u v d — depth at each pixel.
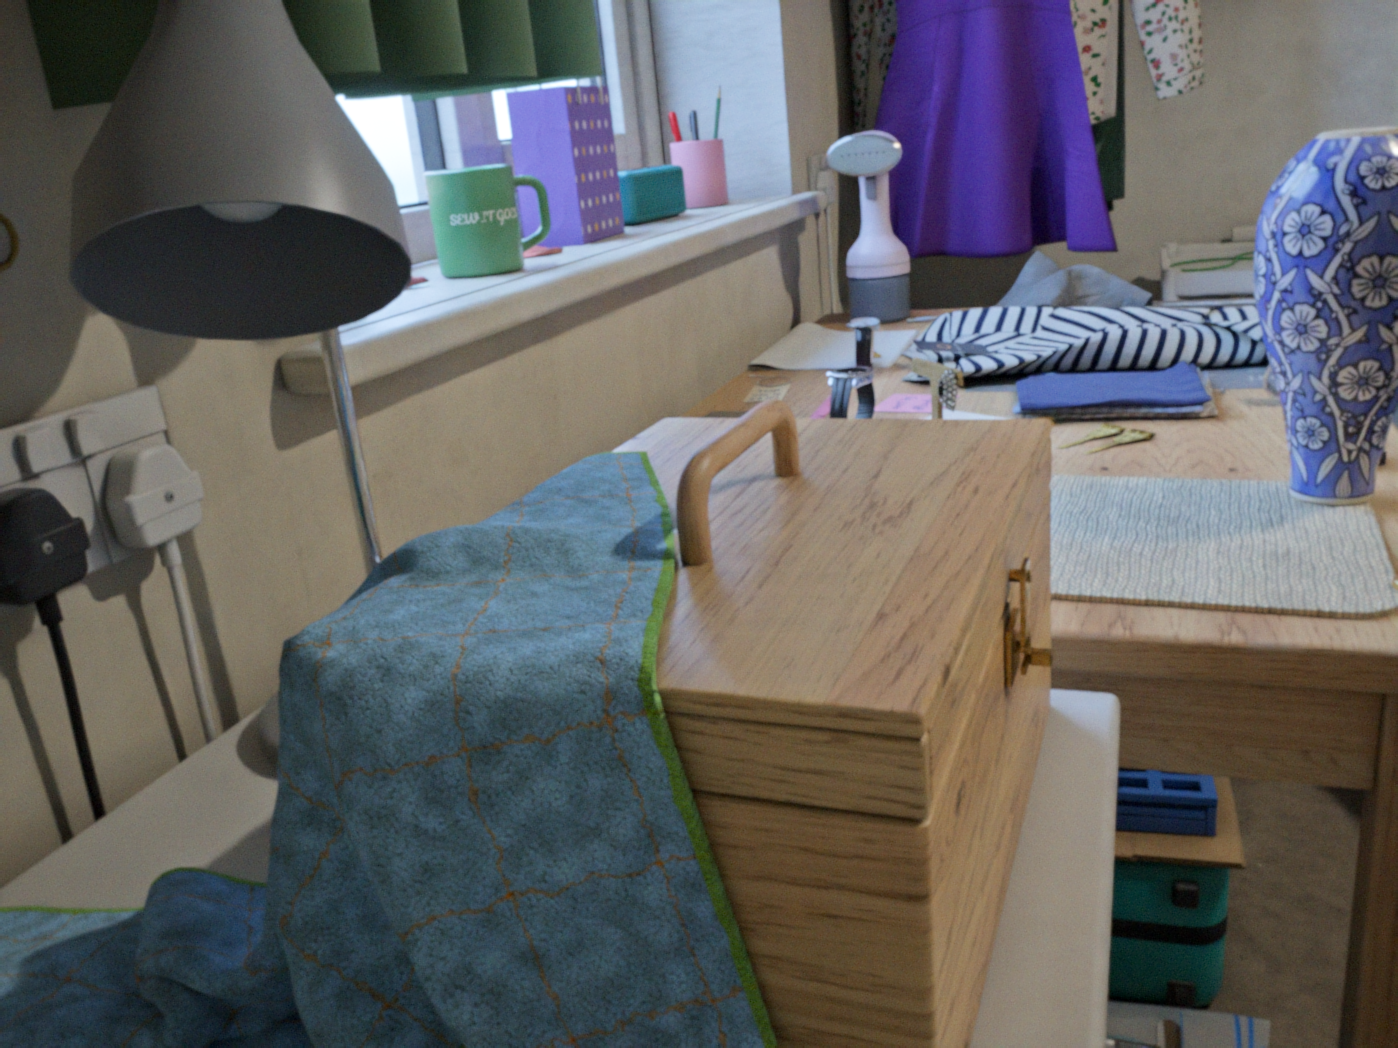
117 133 0.423
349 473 0.679
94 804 0.608
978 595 0.382
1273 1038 1.341
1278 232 0.780
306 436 0.784
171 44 0.449
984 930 0.423
